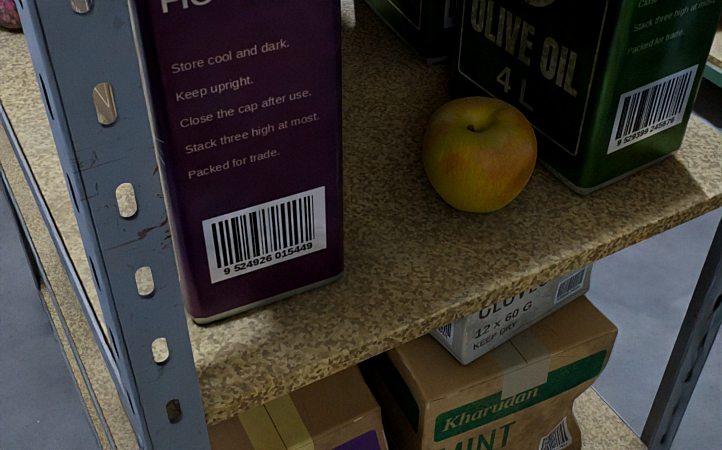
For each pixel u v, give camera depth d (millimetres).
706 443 1534
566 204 628
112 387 982
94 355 1017
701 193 636
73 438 1548
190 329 539
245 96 445
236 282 524
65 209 626
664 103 612
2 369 1667
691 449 1525
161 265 406
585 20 559
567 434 890
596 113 583
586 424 941
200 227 486
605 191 639
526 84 634
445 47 758
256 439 705
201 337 534
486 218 617
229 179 474
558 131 622
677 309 1776
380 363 821
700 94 2374
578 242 597
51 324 1609
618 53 552
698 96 2367
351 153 675
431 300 557
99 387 982
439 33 746
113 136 353
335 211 523
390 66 771
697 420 1571
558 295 793
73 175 355
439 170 587
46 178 653
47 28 313
